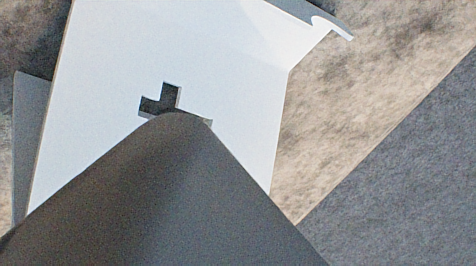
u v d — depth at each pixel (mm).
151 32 228
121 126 219
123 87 220
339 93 299
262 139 263
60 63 204
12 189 209
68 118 206
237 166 62
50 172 201
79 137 209
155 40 229
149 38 228
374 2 259
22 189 210
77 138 208
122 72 220
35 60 232
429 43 289
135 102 223
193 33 241
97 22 214
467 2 274
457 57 303
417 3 267
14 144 217
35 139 224
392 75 300
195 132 56
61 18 221
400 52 289
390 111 322
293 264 53
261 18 246
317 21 255
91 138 212
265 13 245
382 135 339
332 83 292
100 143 214
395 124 339
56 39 228
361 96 306
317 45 270
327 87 293
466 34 292
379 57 287
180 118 63
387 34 277
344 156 341
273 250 50
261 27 250
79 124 209
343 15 260
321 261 67
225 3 235
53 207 53
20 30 219
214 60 247
